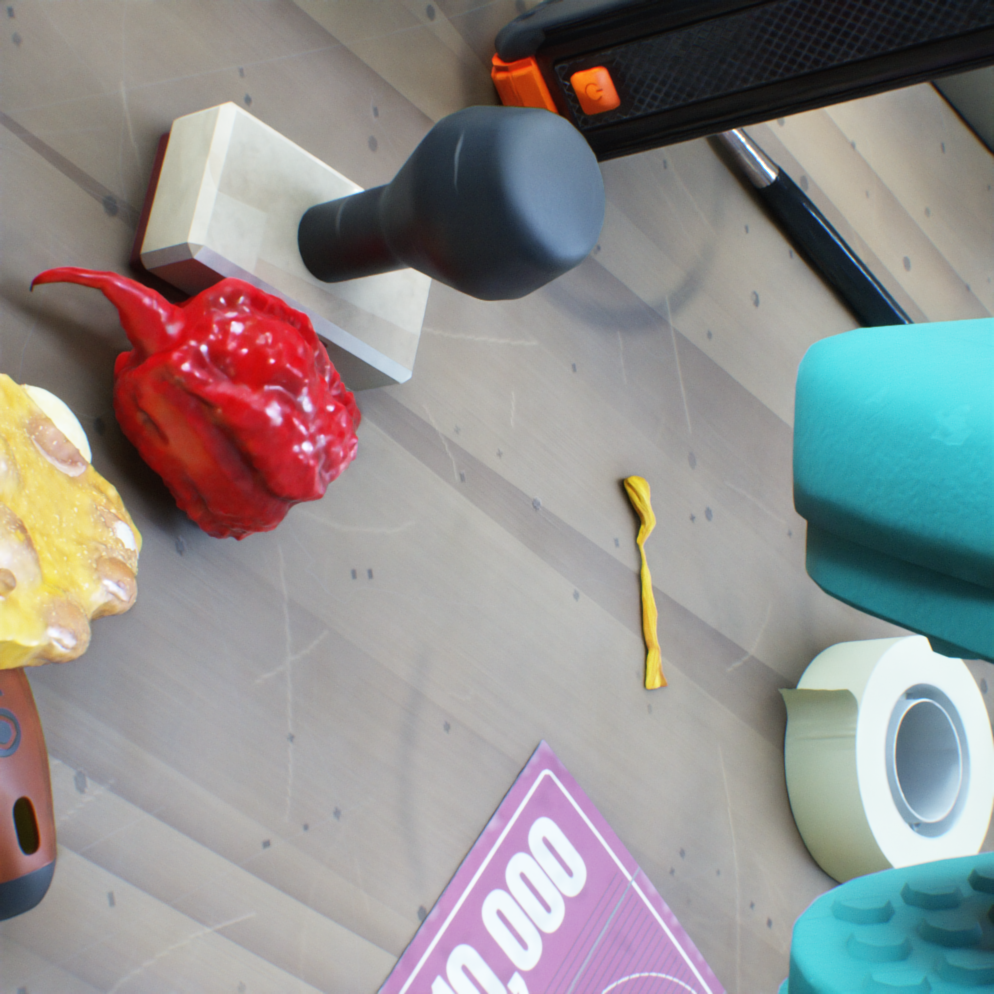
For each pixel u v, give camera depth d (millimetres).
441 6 541
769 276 613
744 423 600
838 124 641
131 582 438
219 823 473
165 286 478
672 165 591
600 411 563
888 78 489
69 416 444
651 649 565
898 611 116
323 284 479
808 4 488
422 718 514
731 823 580
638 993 545
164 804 464
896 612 117
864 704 588
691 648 577
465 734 522
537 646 540
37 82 462
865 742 587
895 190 656
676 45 509
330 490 503
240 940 474
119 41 477
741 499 596
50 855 414
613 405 567
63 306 460
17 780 409
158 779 464
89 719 454
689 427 585
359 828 498
